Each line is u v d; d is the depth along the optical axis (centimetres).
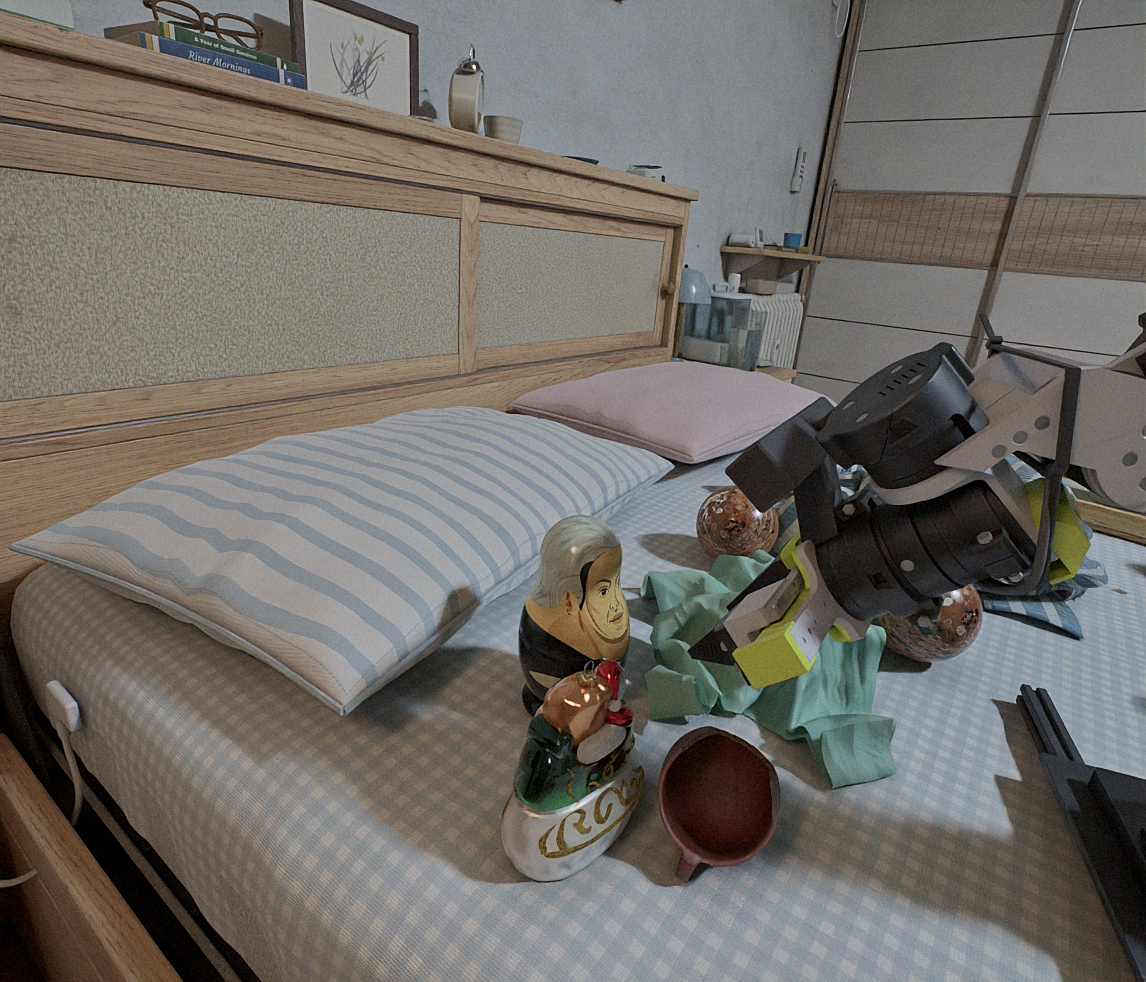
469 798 44.3
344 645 46.3
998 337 33.6
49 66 64.7
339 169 91.9
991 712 57.7
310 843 41.6
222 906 47.1
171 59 71.4
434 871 39.3
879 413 30.1
